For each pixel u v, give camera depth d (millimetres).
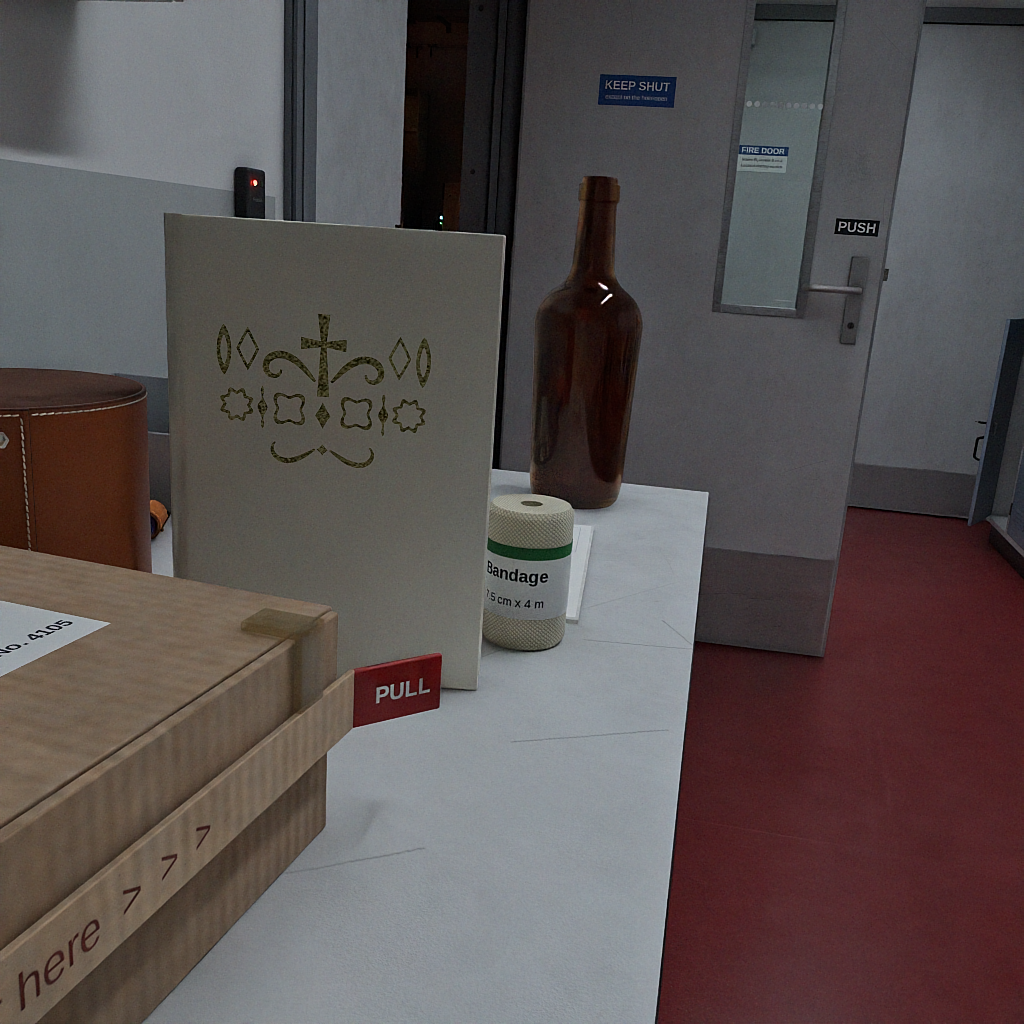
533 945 306
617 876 342
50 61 903
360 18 1576
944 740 2461
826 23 4319
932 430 4629
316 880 330
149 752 244
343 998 280
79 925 223
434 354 437
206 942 291
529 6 2626
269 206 1357
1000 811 2150
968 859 1966
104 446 423
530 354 2851
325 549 461
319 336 436
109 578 351
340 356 438
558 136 2693
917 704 2656
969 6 4207
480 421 444
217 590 346
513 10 2684
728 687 2684
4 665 277
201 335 438
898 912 1789
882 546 4154
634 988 291
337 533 459
